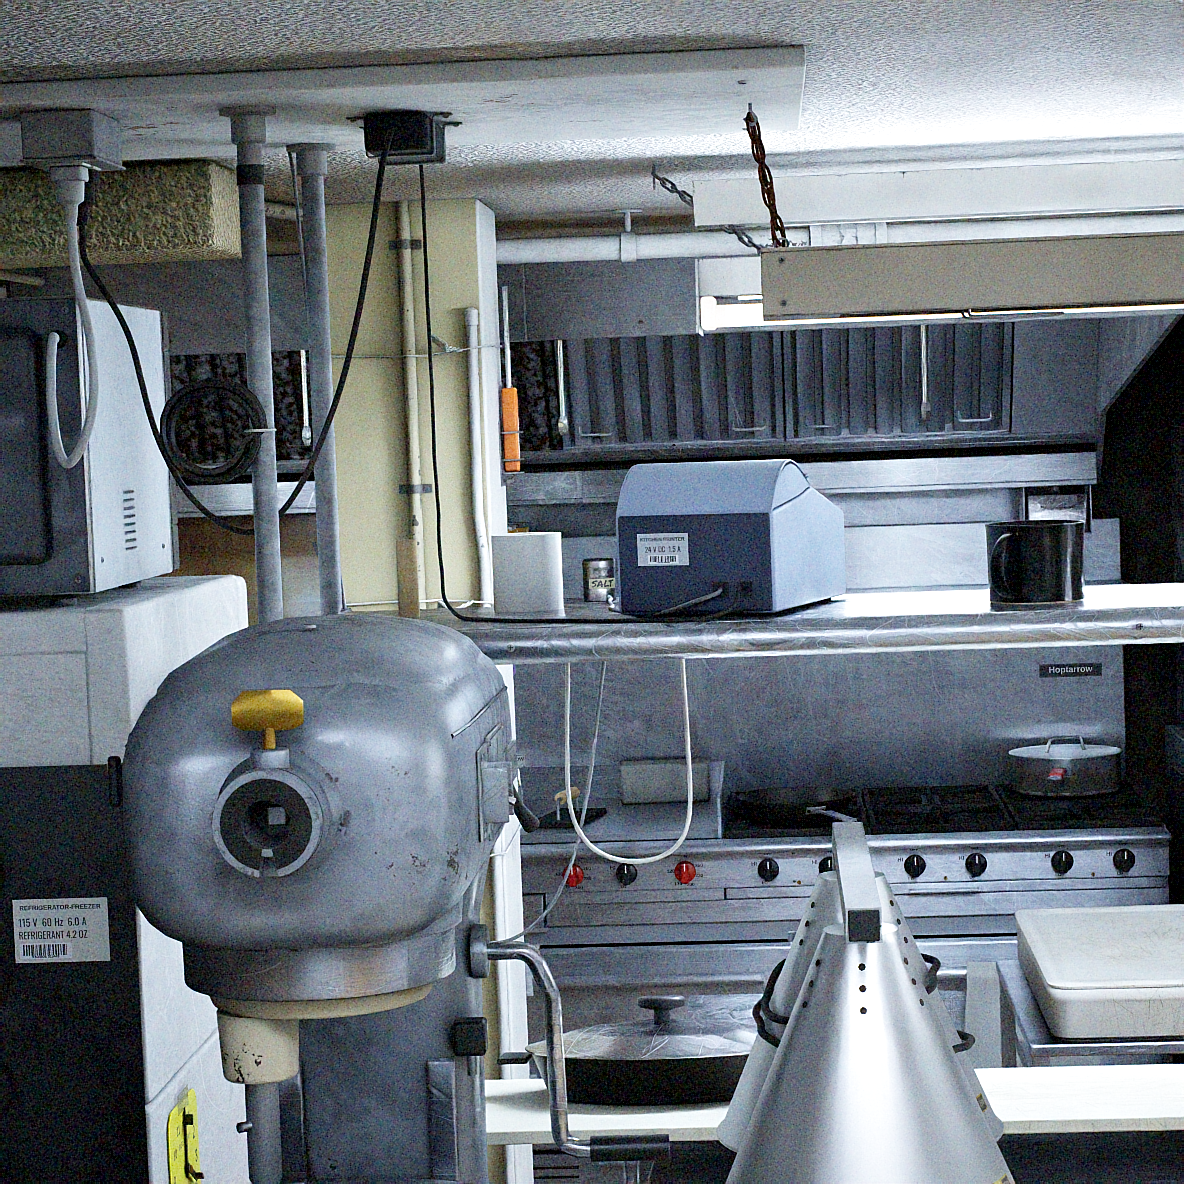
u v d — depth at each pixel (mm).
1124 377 5667
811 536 2698
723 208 3439
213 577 3106
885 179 3398
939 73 2644
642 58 2406
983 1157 1930
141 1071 2641
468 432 3931
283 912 1931
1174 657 6465
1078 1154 2746
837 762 6397
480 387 3925
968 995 5648
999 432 6243
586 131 2867
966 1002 5649
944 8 2211
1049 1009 4387
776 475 2604
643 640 2566
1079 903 5735
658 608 2625
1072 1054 4332
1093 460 6205
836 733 6392
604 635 2569
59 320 2627
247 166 2540
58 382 2631
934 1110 1915
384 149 2573
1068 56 2551
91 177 2565
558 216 4320
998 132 3245
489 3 2092
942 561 6357
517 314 4965
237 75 2429
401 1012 2263
